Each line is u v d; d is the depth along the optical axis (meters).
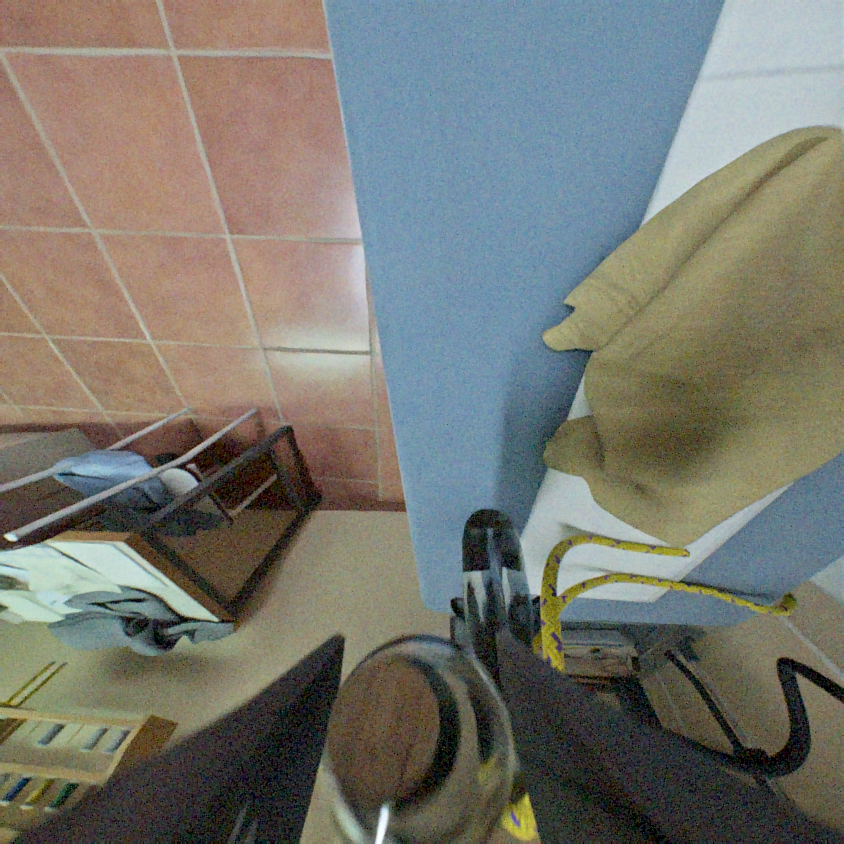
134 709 0.760
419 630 0.921
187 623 0.828
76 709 0.764
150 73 0.665
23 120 0.728
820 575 0.320
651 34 0.095
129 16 0.617
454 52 0.099
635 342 0.130
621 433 0.150
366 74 0.104
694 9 0.091
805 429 0.140
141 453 1.447
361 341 1.018
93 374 1.179
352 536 1.320
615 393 0.152
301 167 0.747
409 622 0.946
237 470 0.956
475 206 0.124
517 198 0.122
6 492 1.152
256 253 0.874
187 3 0.602
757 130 0.104
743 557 0.264
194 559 1.227
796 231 0.099
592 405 0.158
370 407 1.186
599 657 0.387
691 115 0.104
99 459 0.866
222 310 0.985
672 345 0.126
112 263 0.920
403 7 0.095
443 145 0.114
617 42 0.096
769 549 0.254
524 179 0.118
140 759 0.640
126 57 0.653
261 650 0.883
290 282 0.917
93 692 0.798
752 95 0.100
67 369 1.172
